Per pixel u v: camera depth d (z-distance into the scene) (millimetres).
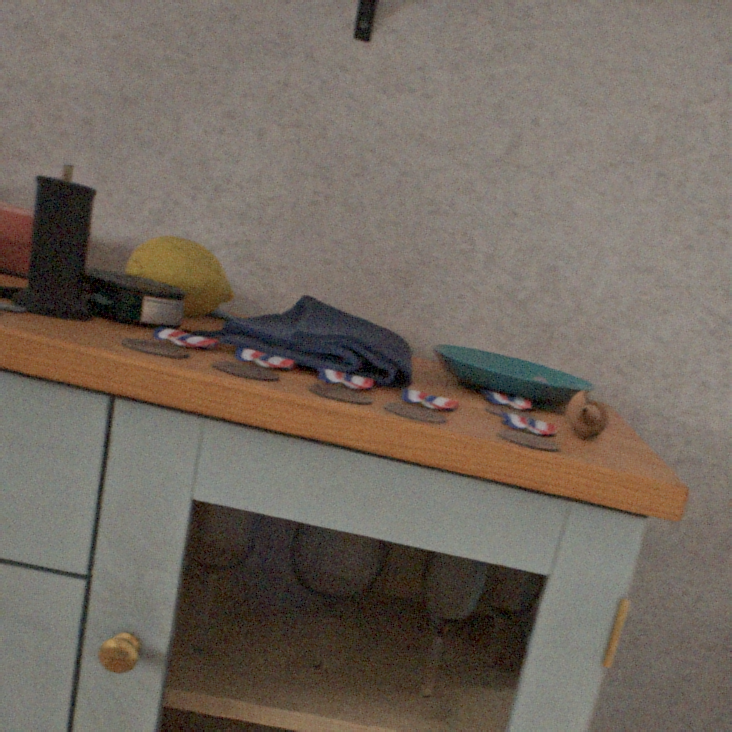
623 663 1353
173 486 814
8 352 754
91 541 824
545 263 1187
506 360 1147
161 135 1114
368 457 819
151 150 1118
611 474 819
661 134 1154
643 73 1133
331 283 1176
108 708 868
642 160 1161
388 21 1097
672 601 1331
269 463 815
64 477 805
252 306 1177
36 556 823
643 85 1137
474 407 942
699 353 1234
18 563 832
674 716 1384
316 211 1151
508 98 1130
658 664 1358
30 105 1095
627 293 1205
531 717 902
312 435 791
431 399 881
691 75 1137
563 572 863
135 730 877
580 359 1225
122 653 823
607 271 1196
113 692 864
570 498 852
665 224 1184
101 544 824
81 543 823
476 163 1148
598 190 1167
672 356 1232
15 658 848
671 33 1123
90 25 1077
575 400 916
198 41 1089
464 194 1157
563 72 1126
